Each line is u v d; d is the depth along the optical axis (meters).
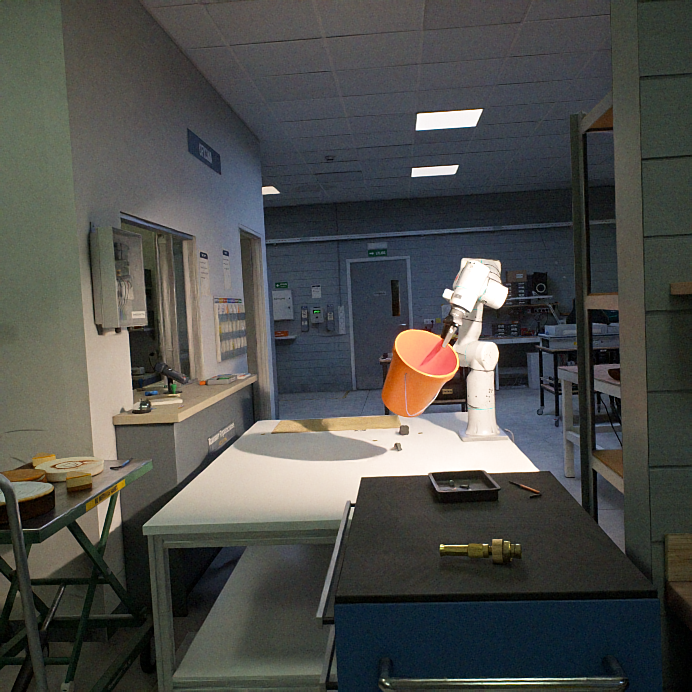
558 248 10.661
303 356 11.068
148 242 6.716
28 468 2.569
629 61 1.188
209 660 2.204
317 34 4.155
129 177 3.342
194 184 4.428
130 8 3.458
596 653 0.946
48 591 2.874
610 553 1.077
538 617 0.949
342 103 5.572
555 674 0.953
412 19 4.003
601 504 4.395
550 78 5.218
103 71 3.095
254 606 2.591
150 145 3.654
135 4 3.530
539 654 0.953
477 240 10.745
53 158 2.756
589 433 1.738
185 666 2.174
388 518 1.311
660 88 1.141
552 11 3.991
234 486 2.495
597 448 4.420
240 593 2.717
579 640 0.947
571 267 10.664
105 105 3.099
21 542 1.751
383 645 0.969
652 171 1.150
